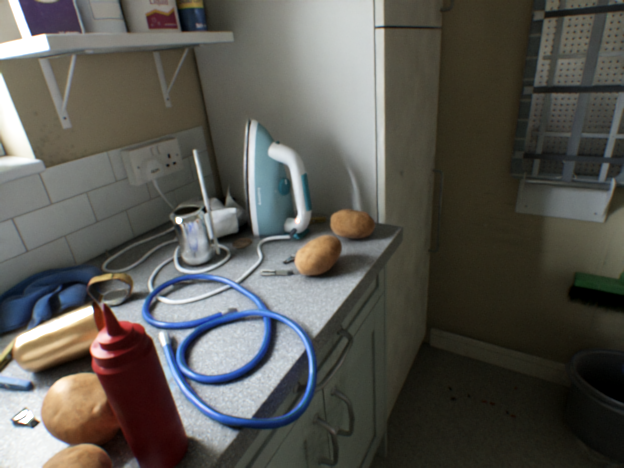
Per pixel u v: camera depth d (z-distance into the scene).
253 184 0.849
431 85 1.125
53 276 0.714
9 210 0.716
